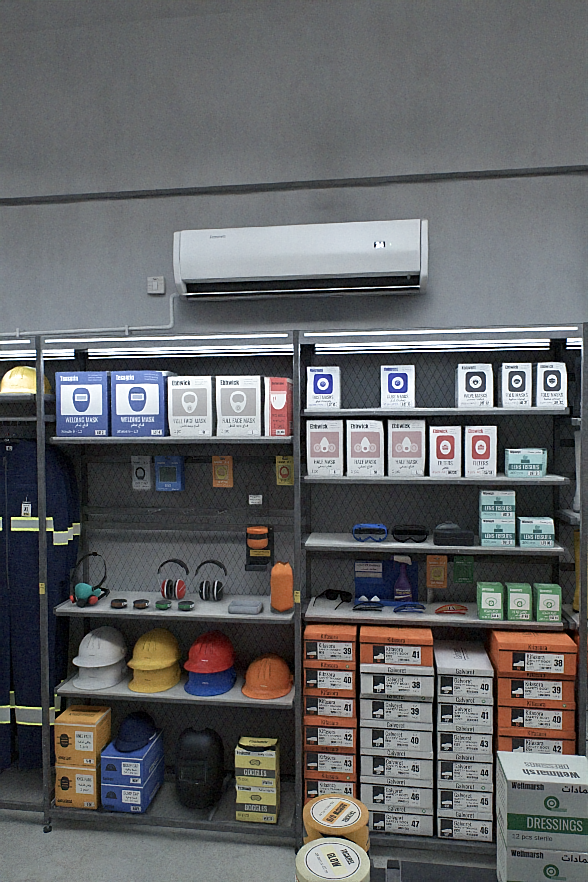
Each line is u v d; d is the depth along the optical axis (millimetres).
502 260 3131
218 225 3319
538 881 1131
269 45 3185
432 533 3121
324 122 3159
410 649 2748
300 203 3258
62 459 3194
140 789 2939
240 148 3221
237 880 2651
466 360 3102
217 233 3088
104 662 3077
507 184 3117
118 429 2969
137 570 3365
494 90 3045
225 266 3084
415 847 2738
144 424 2951
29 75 3361
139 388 2949
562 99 3005
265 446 3250
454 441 2818
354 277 3101
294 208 3263
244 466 3269
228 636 3308
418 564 3164
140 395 2949
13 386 3024
